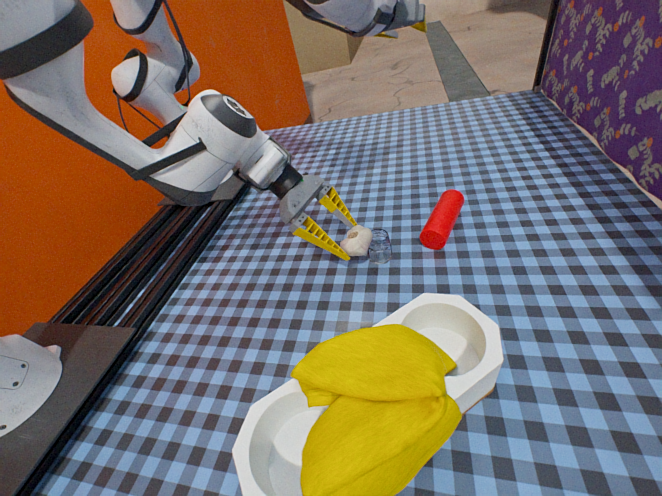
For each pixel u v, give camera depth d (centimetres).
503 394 41.3
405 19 56.8
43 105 31.5
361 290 60.2
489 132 97.7
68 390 51.6
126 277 73.9
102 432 49.6
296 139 130.2
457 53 475.2
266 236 81.1
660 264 50.6
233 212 94.6
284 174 53.6
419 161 93.5
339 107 399.1
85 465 46.2
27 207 82.5
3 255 77.3
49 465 46.9
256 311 62.0
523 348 45.2
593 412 37.7
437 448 34.6
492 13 660.9
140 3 68.2
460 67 417.3
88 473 45.2
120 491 42.5
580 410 38.1
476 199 73.7
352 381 36.2
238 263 75.0
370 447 30.5
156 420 49.1
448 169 86.5
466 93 339.3
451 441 38.6
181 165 43.2
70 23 28.2
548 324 47.1
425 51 530.5
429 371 33.5
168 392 52.5
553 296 50.4
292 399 40.0
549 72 105.5
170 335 62.1
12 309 78.6
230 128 42.0
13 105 80.5
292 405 41.0
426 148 98.8
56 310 88.3
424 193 80.3
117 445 47.4
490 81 350.9
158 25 73.2
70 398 50.3
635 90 65.5
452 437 38.9
